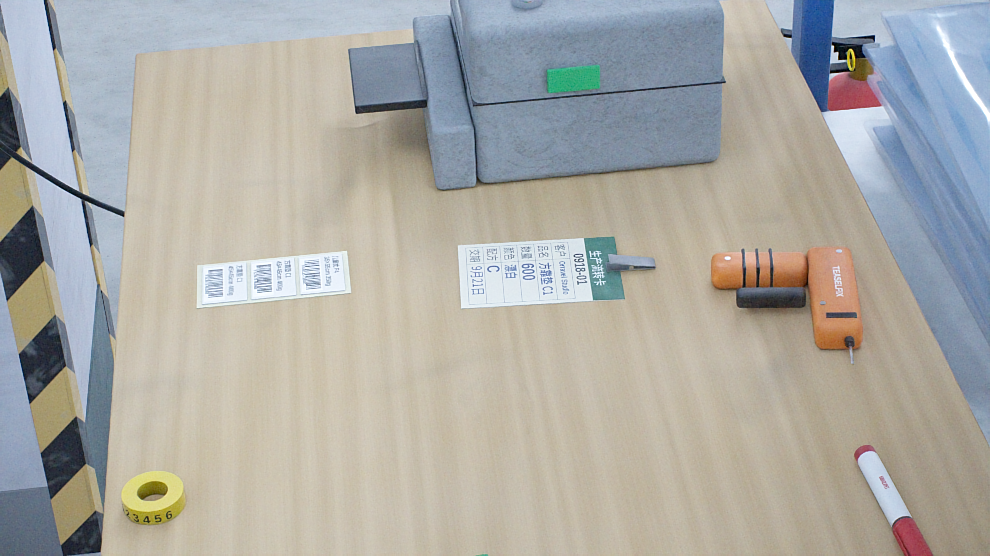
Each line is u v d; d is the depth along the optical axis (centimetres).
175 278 180.7
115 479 157.8
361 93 193.2
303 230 186.4
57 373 248.7
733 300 174.3
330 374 168.0
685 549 148.4
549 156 189.9
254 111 205.3
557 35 182.6
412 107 192.0
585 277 177.9
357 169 195.0
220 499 155.3
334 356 170.0
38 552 265.1
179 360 170.5
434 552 149.3
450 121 188.0
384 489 155.5
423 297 176.6
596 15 183.1
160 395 166.6
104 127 359.7
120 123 360.6
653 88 186.9
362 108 191.5
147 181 194.8
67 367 249.3
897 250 201.3
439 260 181.3
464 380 166.5
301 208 189.6
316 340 172.0
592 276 178.0
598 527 150.8
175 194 192.6
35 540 263.9
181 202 191.4
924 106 200.1
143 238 186.4
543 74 184.7
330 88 208.6
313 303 176.6
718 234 182.9
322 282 178.9
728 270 174.2
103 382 283.5
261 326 174.1
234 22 391.5
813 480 154.2
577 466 156.8
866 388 163.4
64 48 385.5
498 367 167.8
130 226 188.2
